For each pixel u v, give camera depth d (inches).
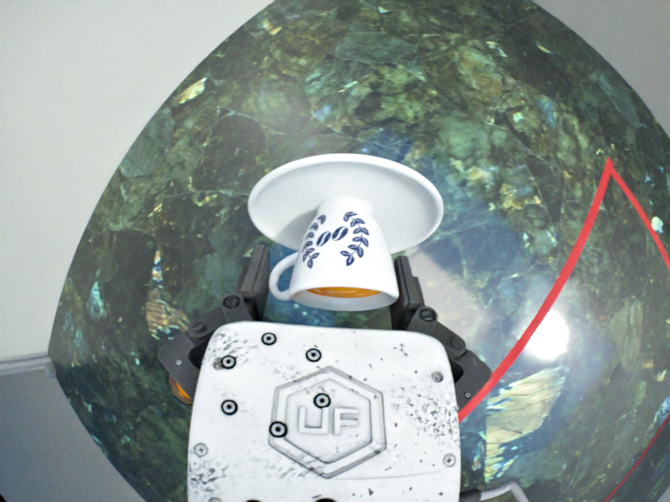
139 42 9.52
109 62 8.84
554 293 10.21
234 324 4.27
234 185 12.72
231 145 13.00
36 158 7.99
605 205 10.08
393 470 2.67
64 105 7.99
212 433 2.86
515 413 9.84
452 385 3.80
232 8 12.45
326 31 13.15
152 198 13.44
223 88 13.58
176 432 11.91
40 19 3.21
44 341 13.75
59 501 10.21
